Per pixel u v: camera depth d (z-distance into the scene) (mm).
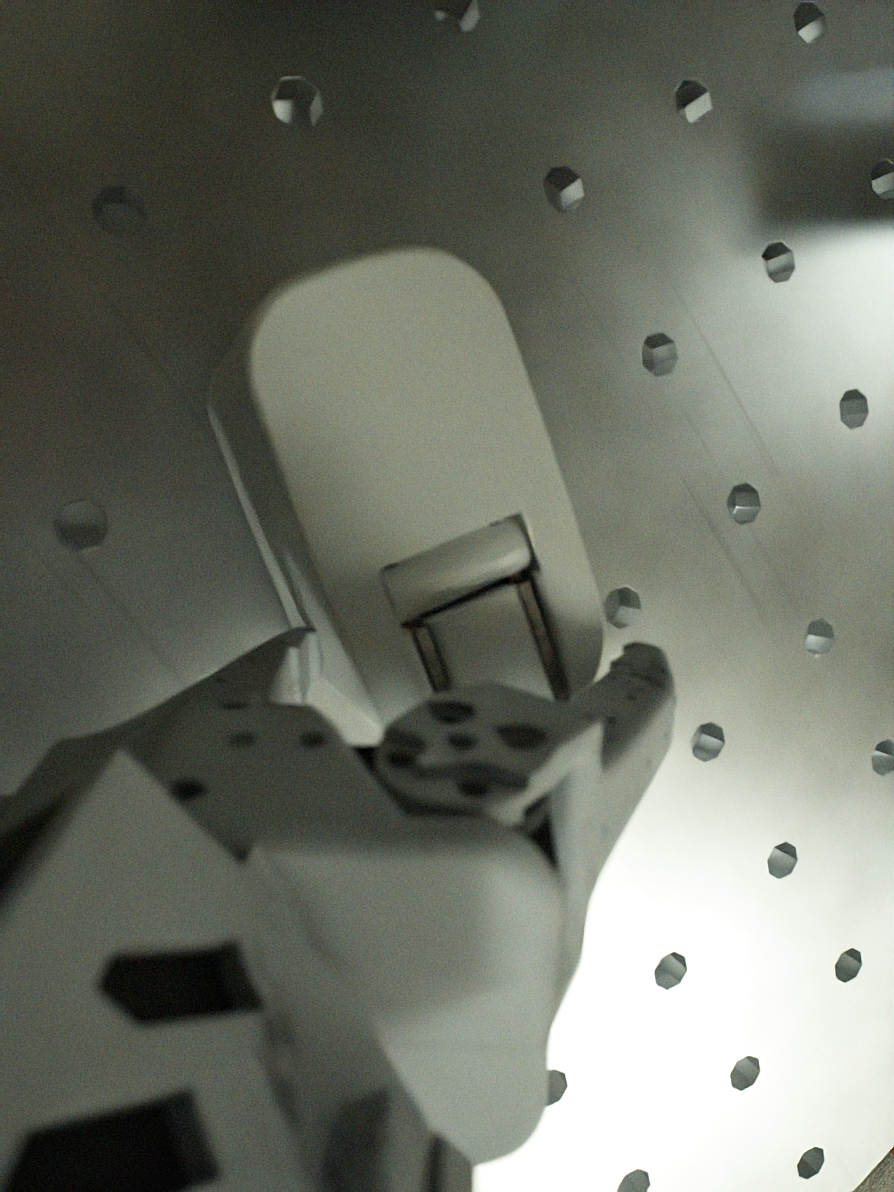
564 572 153
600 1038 261
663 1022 269
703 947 271
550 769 95
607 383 242
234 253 207
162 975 65
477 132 223
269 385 133
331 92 211
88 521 213
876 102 264
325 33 209
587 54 231
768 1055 284
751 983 279
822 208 261
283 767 92
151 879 66
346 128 213
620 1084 266
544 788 94
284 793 88
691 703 261
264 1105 61
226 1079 60
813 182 259
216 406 180
